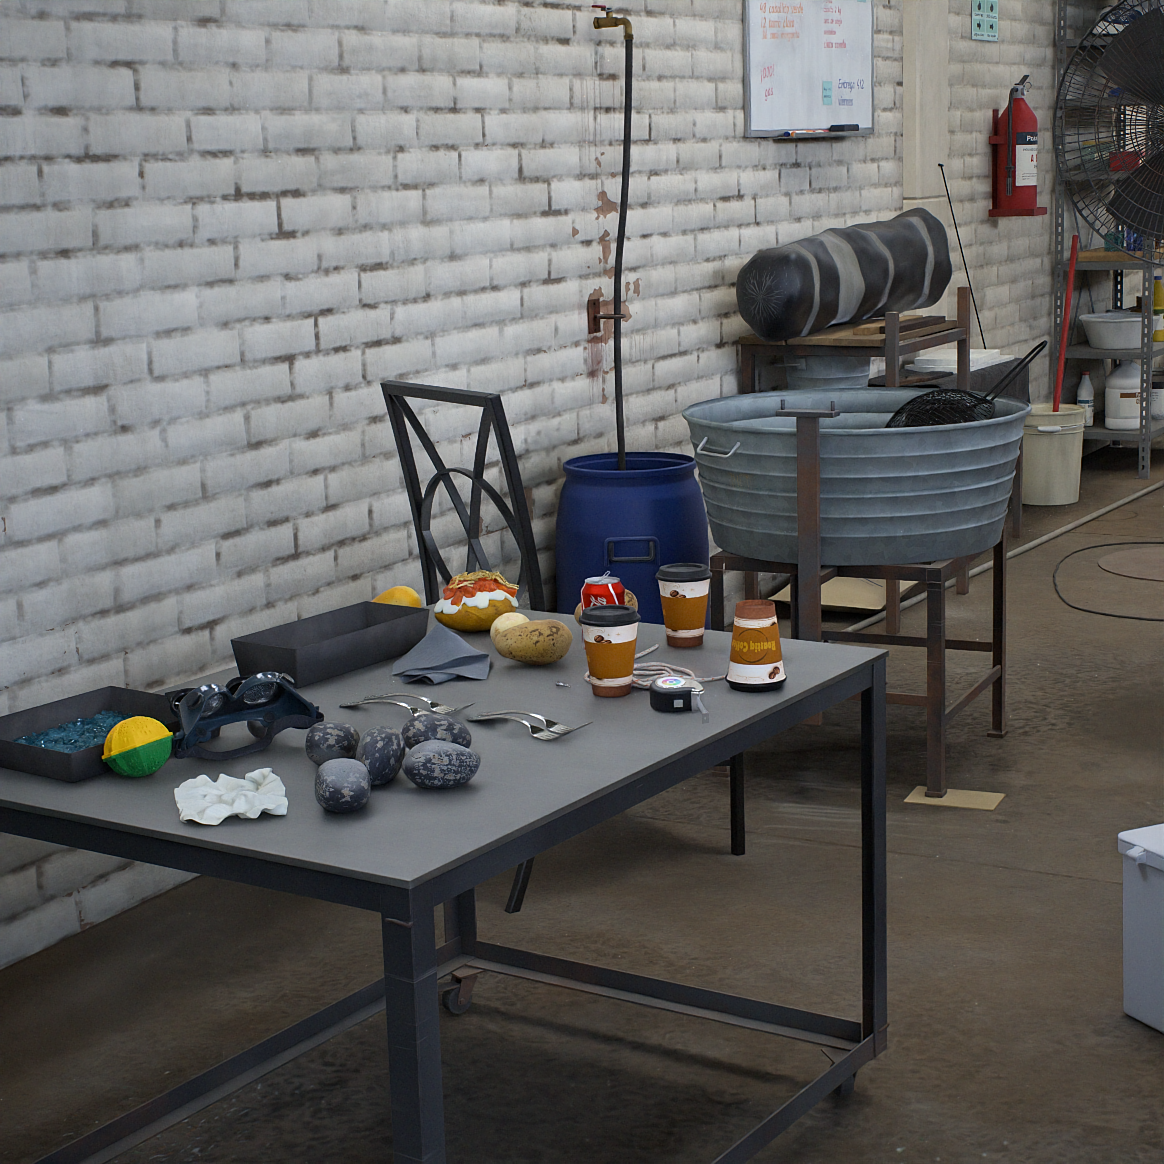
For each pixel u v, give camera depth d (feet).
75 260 13.024
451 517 16.882
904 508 15.354
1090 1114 10.571
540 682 9.989
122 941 13.305
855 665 10.127
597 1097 10.928
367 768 8.331
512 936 13.195
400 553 16.300
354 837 7.811
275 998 12.339
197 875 14.474
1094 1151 10.187
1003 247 28.024
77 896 13.455
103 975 12.768
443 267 16.529
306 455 15.172
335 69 15.187
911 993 12.130
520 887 13.593
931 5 24.686
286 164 14.741
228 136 14.188
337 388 15.477
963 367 22.126
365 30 15.468
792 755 16.887
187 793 8.284
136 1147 10.532
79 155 13.003
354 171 15.446
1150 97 22.681
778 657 9.693
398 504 16.224
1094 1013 11.778
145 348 13.638
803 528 15.157
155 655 13.917
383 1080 11.206
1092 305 31.468
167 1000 12.359
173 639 14.082
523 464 17.781
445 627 10.305
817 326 20.766
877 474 15.234
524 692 9.814
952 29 25.812
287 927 13.467
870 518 15.352
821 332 21.226
